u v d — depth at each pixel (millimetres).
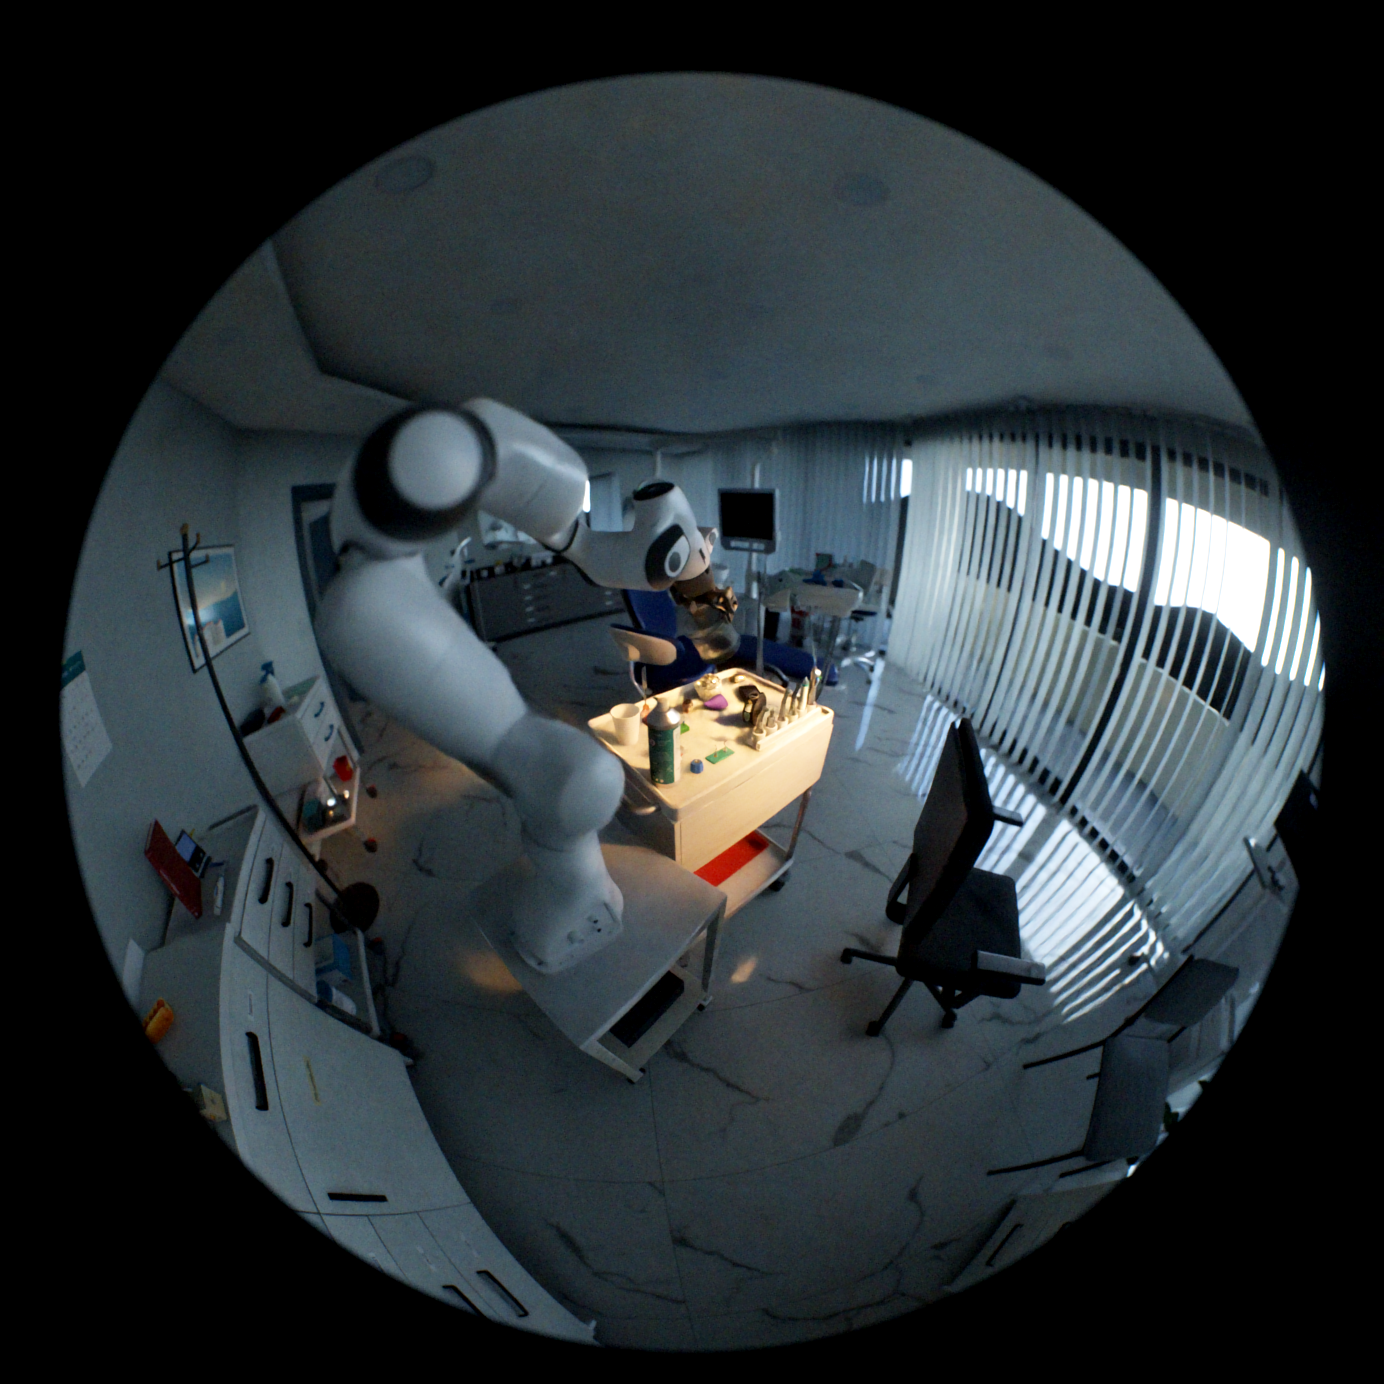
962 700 2631
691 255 723
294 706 1024
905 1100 573
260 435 575
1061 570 1442
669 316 1295
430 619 229
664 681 1775
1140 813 1321
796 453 3699
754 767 792
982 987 500
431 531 181
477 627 3903
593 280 862
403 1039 636
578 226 453
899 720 2652
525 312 1021
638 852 698
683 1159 503
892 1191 277
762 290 980
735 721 970
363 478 126
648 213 431
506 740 372
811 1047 826
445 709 255
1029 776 1939
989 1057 591
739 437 1918
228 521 577
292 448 896
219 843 371
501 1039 793
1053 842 1388
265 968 282
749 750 857
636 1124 606
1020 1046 565
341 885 1145
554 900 476
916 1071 656
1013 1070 495
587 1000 428
